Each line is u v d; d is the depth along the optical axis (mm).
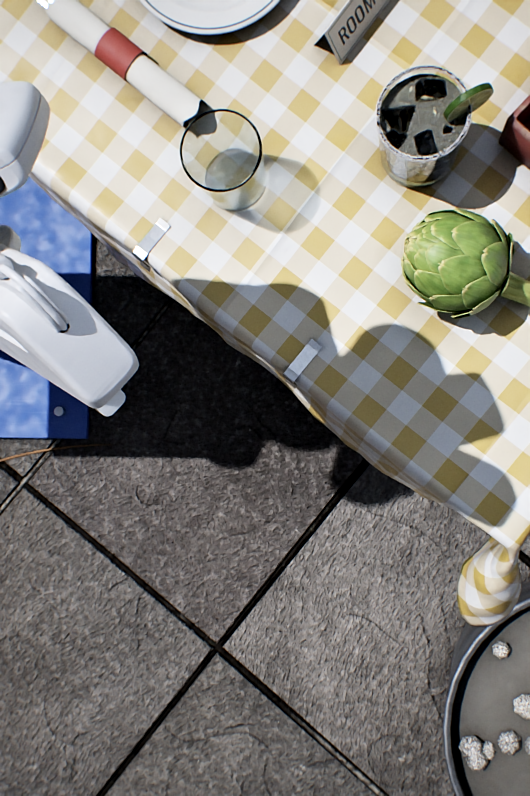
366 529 1666
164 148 977
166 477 1711
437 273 849
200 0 974
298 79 966
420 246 855
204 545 1696
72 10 969
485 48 947
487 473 921
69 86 992
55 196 1041
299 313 951
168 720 1684
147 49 985
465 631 1562
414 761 1633
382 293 943
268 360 962
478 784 1318
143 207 976
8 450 1747
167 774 1679
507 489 918
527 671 1309
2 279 440
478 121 943
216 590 1688
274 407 1697
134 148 980
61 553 1724
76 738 1700
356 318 944
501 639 1327
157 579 1702
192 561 1697
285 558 1684
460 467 924
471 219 860
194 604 1691
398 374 936
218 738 1672
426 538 1653
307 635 1666
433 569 1649
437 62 951
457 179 942
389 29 958
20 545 1733
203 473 1704
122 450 1724
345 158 956
